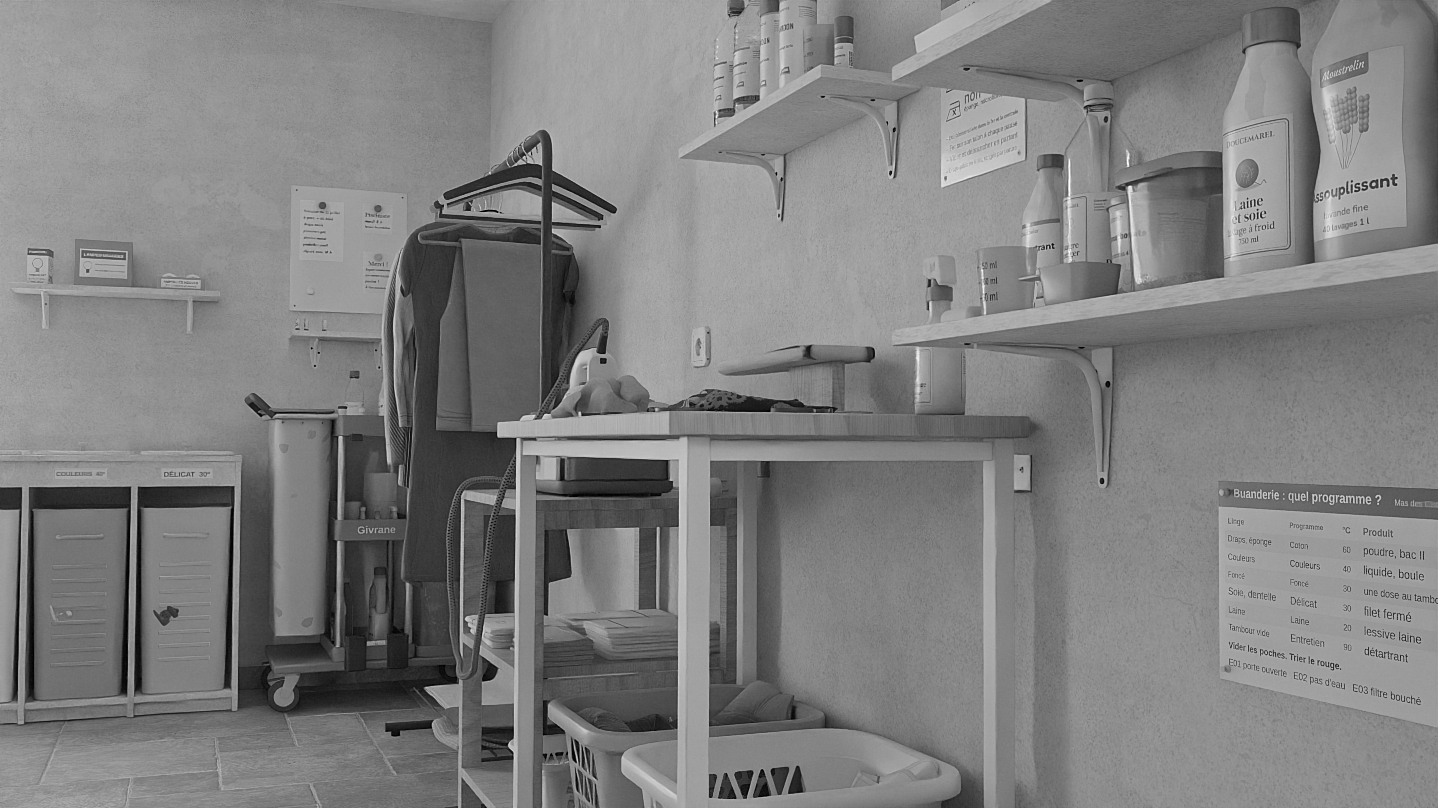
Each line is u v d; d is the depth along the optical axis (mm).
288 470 4121
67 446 4299
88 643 3981
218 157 4502
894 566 2047
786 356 2085
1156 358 1502
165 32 4450
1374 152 993
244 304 4519
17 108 4274
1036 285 1590
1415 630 1176
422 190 4760
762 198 2543
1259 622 1348
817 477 2302
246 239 4528
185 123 4465
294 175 4594
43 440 4273
